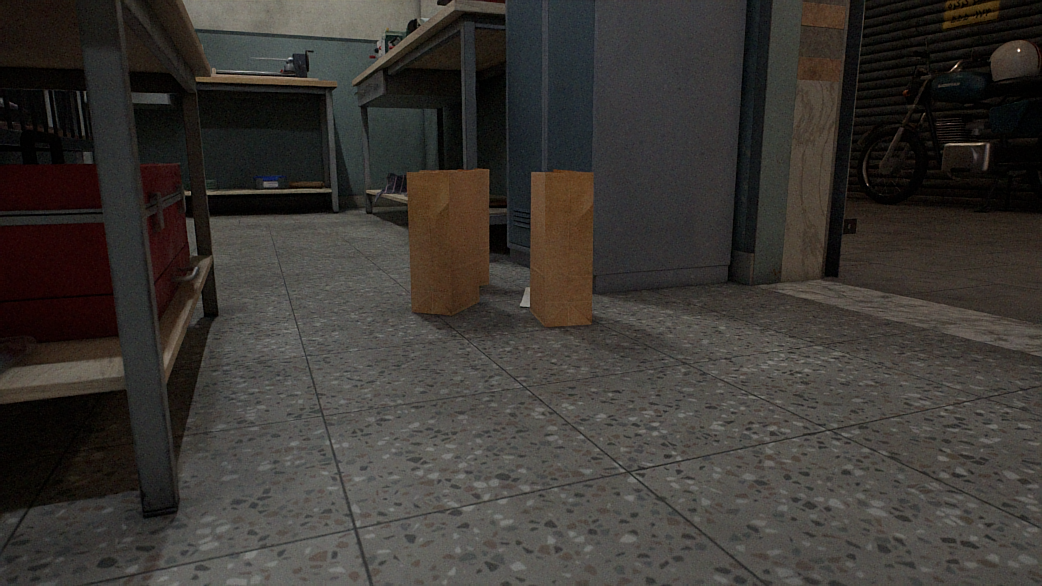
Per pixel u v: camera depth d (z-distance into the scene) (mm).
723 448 781
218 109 4445
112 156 566
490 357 1148
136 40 991
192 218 4022
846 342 1231
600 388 989
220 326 1373
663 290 1731
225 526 619
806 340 1246
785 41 1681
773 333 1298
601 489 685
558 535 601
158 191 923
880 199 5008
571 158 1733
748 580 536
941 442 795
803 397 948
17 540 597
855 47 1791
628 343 1231
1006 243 2659
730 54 1703
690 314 1460
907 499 662
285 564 560
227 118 4476
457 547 583
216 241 2848
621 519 628
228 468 736
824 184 1821
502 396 957
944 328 1330
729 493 676
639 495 673
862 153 5122
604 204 1646
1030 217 3829
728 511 641
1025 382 1007
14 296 721
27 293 725
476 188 1539
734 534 602
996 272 1982
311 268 2115
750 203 1769
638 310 1502
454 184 1440
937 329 1322
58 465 745
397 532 608
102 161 564
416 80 3375
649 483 697
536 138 1934
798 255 1834
